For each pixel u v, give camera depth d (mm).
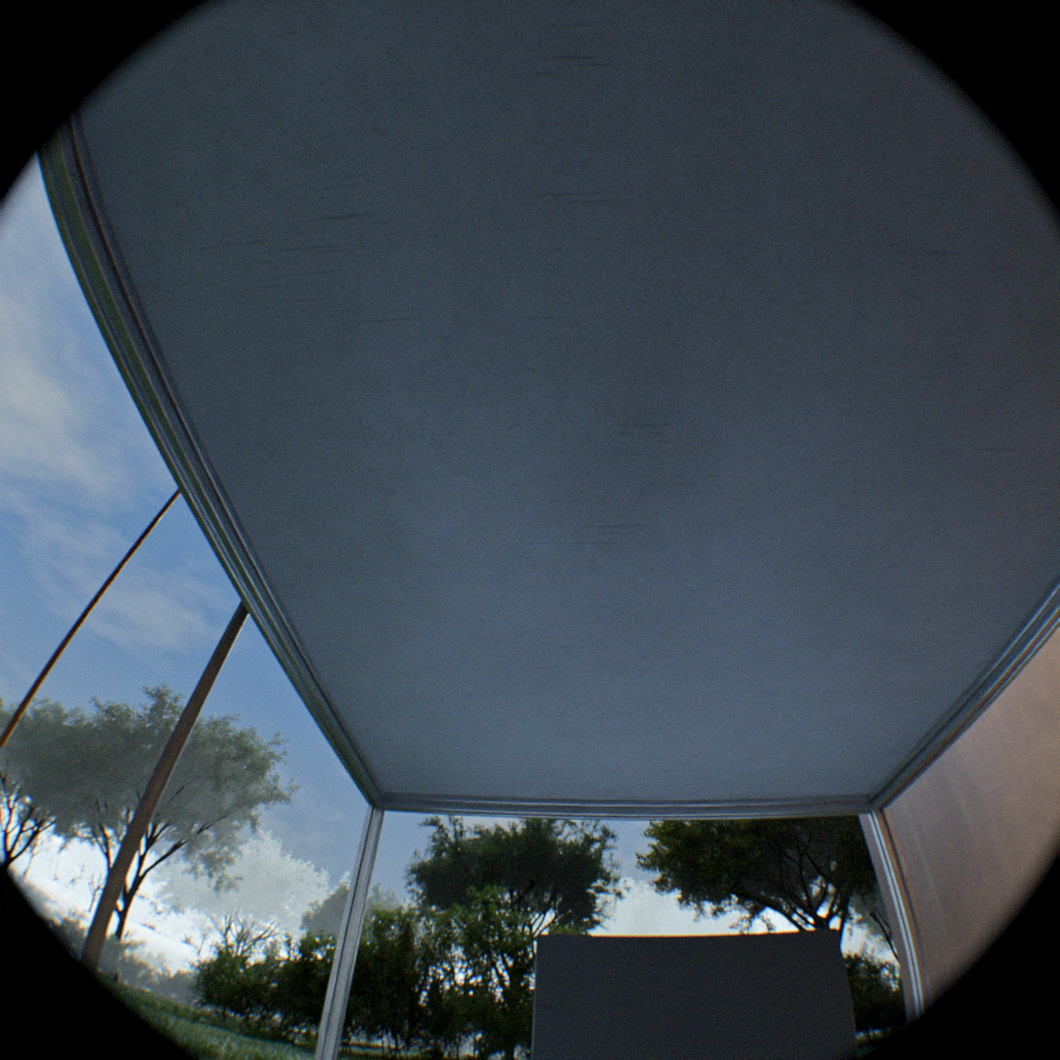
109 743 22974
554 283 497
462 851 18923
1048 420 550
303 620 858
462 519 698
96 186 435
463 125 412
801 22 343
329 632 876
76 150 401
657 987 419
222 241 477
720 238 461
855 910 20332
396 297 512
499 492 665
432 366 558
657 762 1130
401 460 640
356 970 9748
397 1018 9573
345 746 1073
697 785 1203
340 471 655
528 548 727
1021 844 1012
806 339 517
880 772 1150
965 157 390
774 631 821
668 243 467
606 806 1268
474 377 564
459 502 679
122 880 1602
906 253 453
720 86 382
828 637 826
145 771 25692
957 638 819
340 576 783
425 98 399
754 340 522
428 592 797
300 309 522
